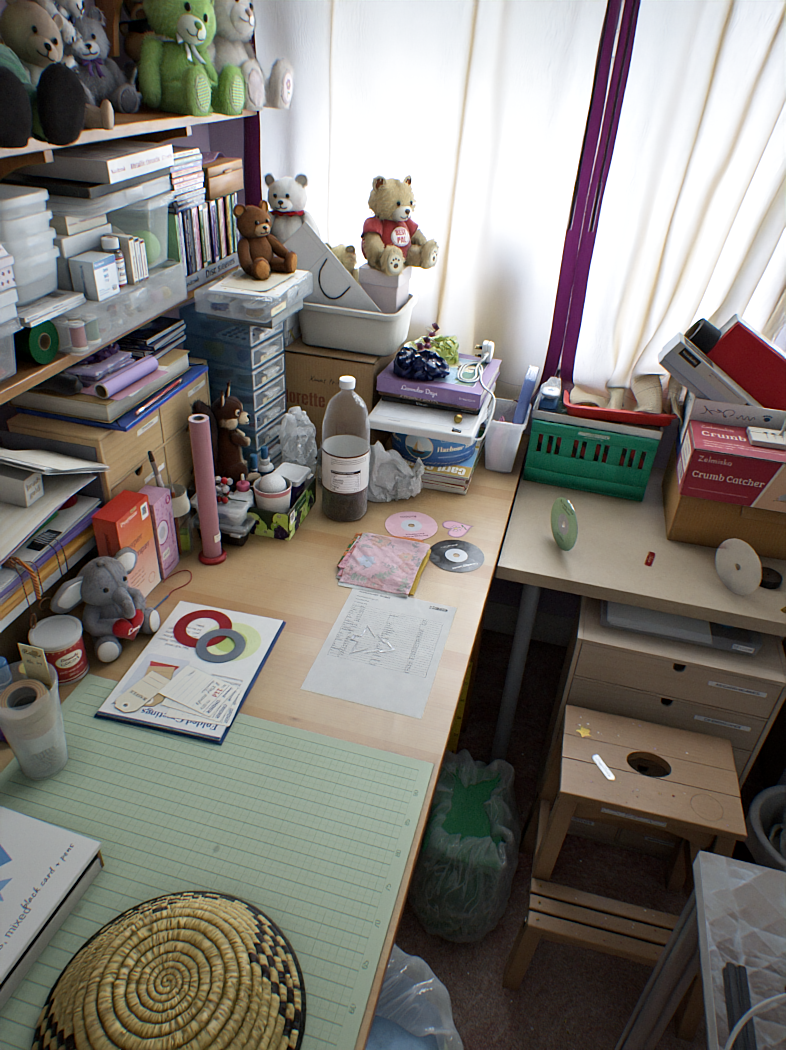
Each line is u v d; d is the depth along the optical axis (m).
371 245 1.654
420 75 1.650
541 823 1.645
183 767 1.097
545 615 2.431
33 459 1.180
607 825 1.831
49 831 0.948
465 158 1.647
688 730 1.602
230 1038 0.732
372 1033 0.987
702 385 1.640
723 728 1.573
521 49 1.571
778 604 1.528
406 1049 0.967
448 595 1.471
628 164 1.612
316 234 1.668
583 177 1.651
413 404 1.750
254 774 1.093
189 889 0.943
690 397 1.716
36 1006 0.824
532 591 1.666
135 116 1.351
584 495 1.862
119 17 1.445
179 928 0.808
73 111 0.976
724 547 1.553
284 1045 0.777
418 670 1.292
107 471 1.322
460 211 1.708
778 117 1.483
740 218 1.658
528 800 1.963
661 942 1.419
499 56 1.548
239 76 1.415
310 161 1.827
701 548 1.687
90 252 1.248
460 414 1.725
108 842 0.991
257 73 1.518
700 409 1.664
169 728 1.147
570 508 1.595
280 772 1.098
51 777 1.072
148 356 1.378
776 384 1.663
